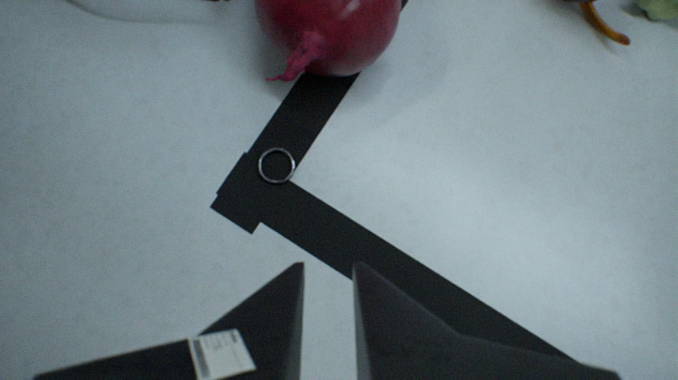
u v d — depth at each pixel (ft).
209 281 0.948
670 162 0.997
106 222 0.967
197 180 0.983
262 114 1.008
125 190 0.978
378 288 0.355
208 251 0.958
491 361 0.253
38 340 0.926
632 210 0.979
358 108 1.012
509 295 0.948
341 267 0.954
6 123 1.001
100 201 0.974
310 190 0.981
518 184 0.986
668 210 0.979
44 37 1.034
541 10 1.054
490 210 0.977
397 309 0.318
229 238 0.963
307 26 0.800
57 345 0.925
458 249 0.963
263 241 0.962
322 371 0.921
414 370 0.244
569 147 1.001
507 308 0.943
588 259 0.961
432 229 0.969
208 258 0.956
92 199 0.975
